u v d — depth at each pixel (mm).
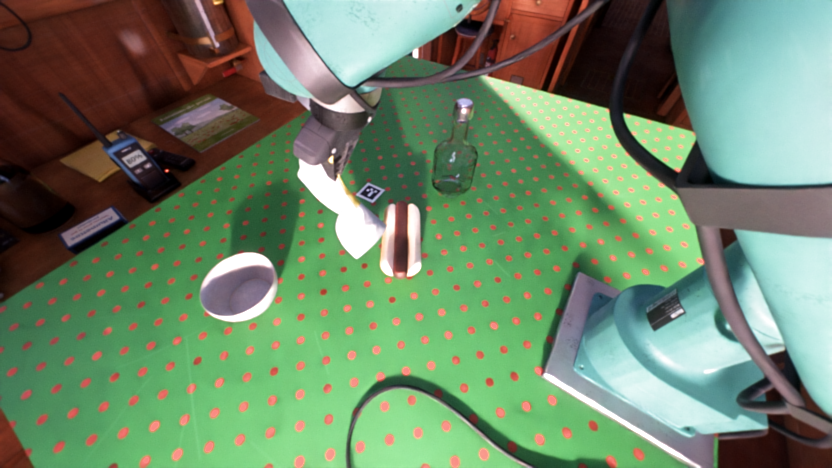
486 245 506
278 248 506
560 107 778
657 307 302
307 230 530
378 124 736
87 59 814
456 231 526
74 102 827
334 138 304
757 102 77
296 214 554
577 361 372
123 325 425
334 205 488
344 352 399
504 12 2023
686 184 106
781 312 117
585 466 323
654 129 713
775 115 75
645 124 727
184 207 567
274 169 634
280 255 497
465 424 348
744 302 226
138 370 387
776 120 76
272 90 319
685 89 98
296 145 301
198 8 843
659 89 2654
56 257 630
